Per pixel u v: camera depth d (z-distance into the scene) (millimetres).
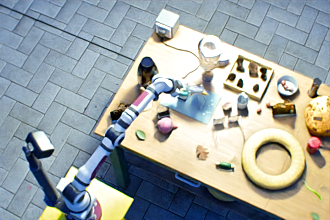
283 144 2933
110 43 4182
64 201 2665
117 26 4245
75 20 4271
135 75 3148
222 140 2982
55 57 4144
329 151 2943
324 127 2892
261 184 2836
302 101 3064
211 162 2934
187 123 3025
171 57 3190
